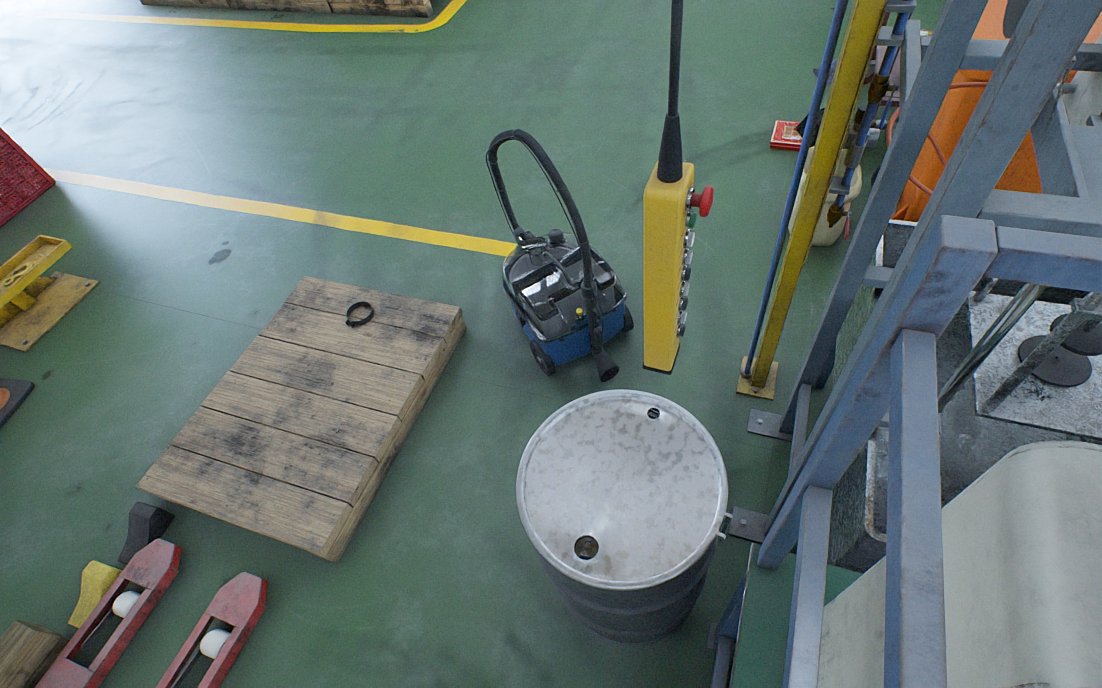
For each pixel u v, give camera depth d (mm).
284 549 2002
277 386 2268
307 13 4828
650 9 4176
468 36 4240
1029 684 365
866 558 1163
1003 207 721
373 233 2990
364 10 4641
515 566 1879
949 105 2014
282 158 3520
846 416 580
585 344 2225
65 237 3270
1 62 4913
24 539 2137
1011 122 629
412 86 3882
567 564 1165
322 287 2583
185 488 2034
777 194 2827
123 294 2917
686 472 1256
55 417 2476
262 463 2061
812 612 635
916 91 1002
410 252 2869
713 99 3388
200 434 2168
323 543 1854
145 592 1876
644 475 1263
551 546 1191
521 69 3857
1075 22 542
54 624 1931
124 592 1908
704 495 1220
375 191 3210
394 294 2505
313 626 1835
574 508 1235
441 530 1981
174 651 1835
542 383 2305
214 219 3218
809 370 1715
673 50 591
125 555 2034
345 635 1808
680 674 1643
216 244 3080
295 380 2276
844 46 1159
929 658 322
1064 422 1083
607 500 1238
